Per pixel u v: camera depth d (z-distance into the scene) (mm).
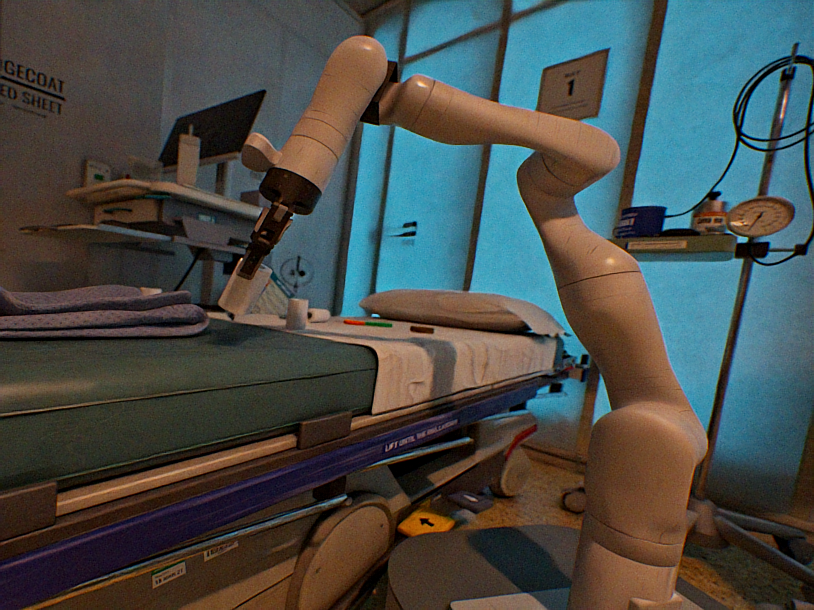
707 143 1385
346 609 640
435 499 901
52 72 1399
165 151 1596
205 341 570
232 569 523
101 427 350
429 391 765
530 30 1791
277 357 513
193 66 1743
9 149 1346
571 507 1292
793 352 1243
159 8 1613
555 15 1721
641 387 482
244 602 527
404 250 2242
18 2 1309
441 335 1008
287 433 537
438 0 2112
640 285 464
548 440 1721
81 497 343
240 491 382
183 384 405
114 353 420
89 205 1421
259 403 476
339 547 646
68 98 1443
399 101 488
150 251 1644
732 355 1066
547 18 1743
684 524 414
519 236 1814
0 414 298
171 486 399
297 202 482
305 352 556
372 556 724
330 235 2498
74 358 380
